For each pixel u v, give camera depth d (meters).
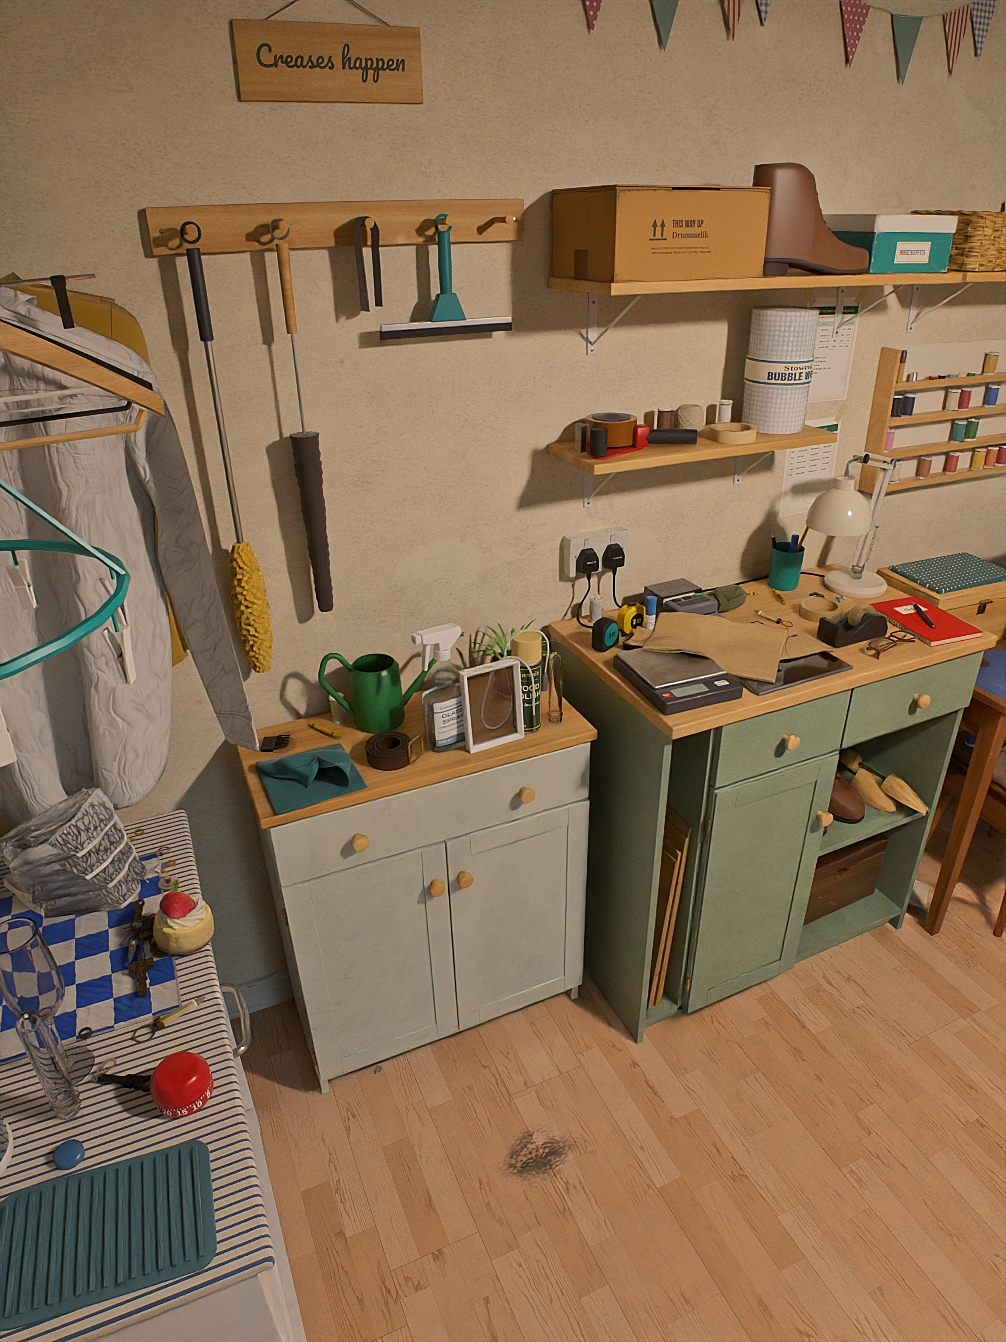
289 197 1.354
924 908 2.323
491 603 1.854
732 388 1.871
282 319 1.432
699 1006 1.964
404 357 1.546
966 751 2.217
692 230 1.419
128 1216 0.801
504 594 1.858
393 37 1.304
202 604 1.292
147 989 1.057
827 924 2.184
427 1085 1.878
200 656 1.334
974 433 2.198
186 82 1.227
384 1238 1.581
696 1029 1.996
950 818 2.671
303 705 1.771
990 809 2.167
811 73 1.623
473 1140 1.759
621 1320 1.447
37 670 1.238
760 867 1.829
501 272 1.550
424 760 1.612
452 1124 1.793
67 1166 0.843
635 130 1.535
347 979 1.711
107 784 1.290
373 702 1.663
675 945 1.912
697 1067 1.904
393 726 1.703
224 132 1.277
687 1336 1.420
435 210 1.439
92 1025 1.008
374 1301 1.481
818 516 1.815
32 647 1.221
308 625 1.698
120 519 1.179
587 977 2.145
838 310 1.891
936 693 1.826
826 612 1.876
